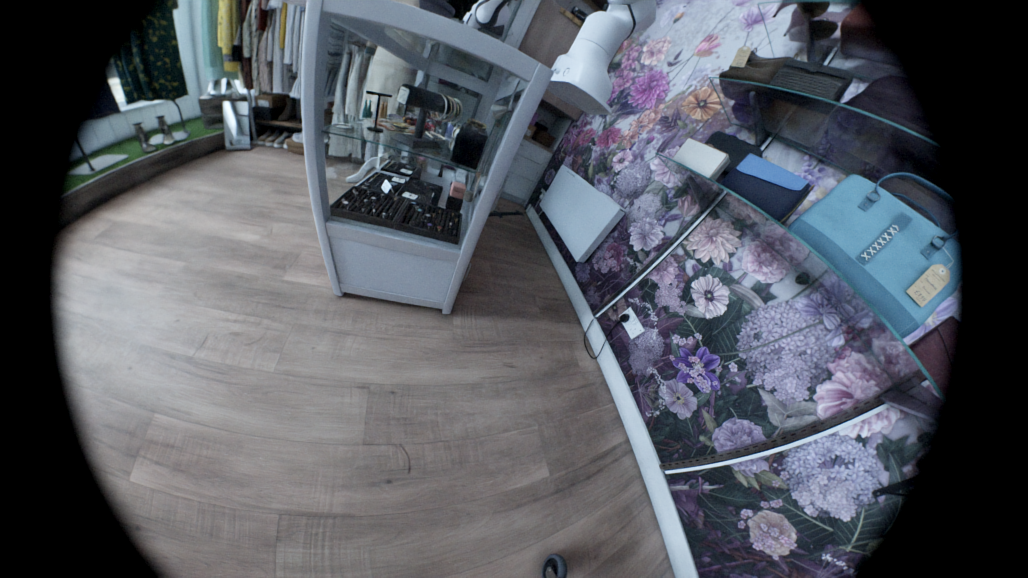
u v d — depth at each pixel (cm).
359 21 24.0
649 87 85.4
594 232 113.5
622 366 92.4
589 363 102.3
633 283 93.4
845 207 16.5
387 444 45.8
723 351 53.4
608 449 70.5
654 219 86.8
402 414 53.4
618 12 26.3
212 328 35.6
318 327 57.3
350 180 121.1
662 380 72.5
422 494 40.4
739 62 28.5
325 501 28.9
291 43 58.9
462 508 41.3
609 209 104.4
